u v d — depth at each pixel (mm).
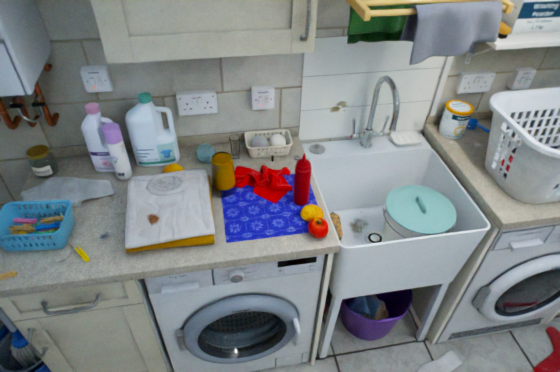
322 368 1939
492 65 1725
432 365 1945
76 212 1401
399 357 1988
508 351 2023
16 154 1590
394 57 1608
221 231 1354
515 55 1714
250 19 1124
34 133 1546
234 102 1615
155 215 1301
